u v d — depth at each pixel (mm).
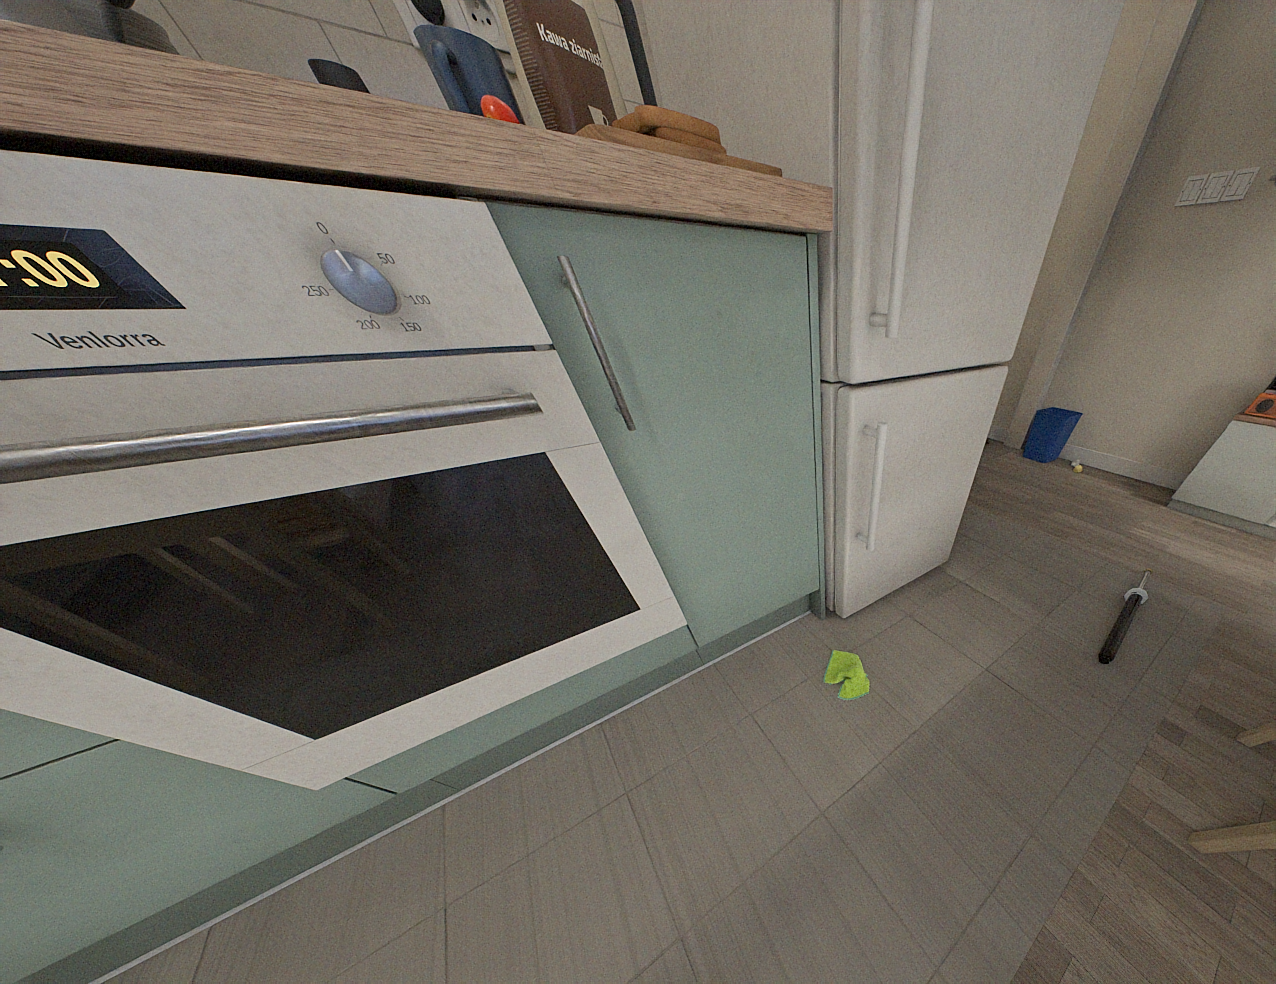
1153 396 1895
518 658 565
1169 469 1985
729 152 588
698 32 527
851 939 592
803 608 1153
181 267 251
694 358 511
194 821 459
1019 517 1724
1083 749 846
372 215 284
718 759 815
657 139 368
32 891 405
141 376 264
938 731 875
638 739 848
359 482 359
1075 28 512
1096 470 2205
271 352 290
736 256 473
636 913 612
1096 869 669
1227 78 1336
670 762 808
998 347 816
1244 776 803
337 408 325
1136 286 1756
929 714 910
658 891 635
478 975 555
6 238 216
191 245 249
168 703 364
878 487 752
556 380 406
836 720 893
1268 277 1468
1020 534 1601
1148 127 1481
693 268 453
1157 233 1631
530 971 559
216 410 290
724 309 499
